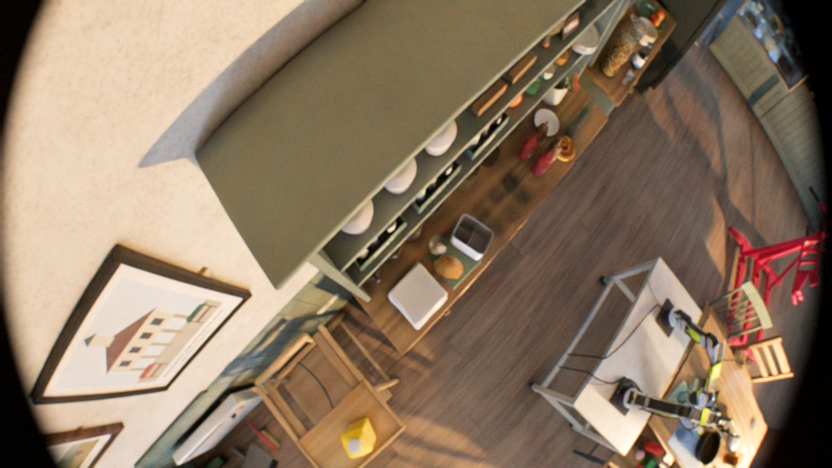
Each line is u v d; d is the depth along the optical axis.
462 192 1.653
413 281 1.454
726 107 2.852
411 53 0.547
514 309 2.421
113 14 0.258
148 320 0.671
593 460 1.923
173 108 0.426
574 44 1.331
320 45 0.551
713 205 2.598
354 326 2.394
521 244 2.520
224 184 0.499
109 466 0.964
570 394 2.282
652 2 1.963
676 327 1.653
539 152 1.701
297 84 0.535
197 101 0.456
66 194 0.331
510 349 2.361
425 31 0.557
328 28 0.569
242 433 2.202
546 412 2.257
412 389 2.303
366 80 0.535
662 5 2.030
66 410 0.544
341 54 0.547
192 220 0.625
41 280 0.345
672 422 1.525
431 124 0.519
